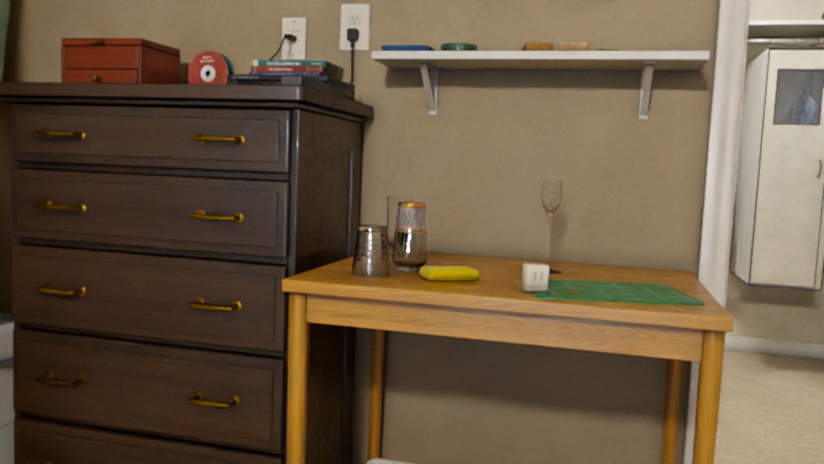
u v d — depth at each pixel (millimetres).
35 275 1712
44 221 1693
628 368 1819
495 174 1867
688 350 1219
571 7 1785
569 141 1812
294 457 1420
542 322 1279
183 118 1577
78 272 1680
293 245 1559
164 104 1584
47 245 1835
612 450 1846
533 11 1809
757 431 2789
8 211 2272
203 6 2042
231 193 1561
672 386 1732
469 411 1936
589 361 1843
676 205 1759
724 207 1722
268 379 1574
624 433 1835
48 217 1689
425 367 1958
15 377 1755
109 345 1678
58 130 1662
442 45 1758
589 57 1621
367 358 1999
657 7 1734
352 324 1373
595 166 1801
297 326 1394
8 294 2298
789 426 2861
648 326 1233
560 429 1876
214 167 1571
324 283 1351
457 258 1803
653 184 1769
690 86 1729
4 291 2301
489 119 1859
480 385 1922
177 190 1595
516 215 1861
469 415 1936
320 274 1450
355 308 1368
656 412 1810
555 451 1884
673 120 1745
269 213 1542
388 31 1909
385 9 1907
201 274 1596
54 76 2188
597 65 1708
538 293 1312
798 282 3482
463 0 1852
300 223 1574
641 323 1209
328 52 1957
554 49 1803
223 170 1569
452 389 1943
